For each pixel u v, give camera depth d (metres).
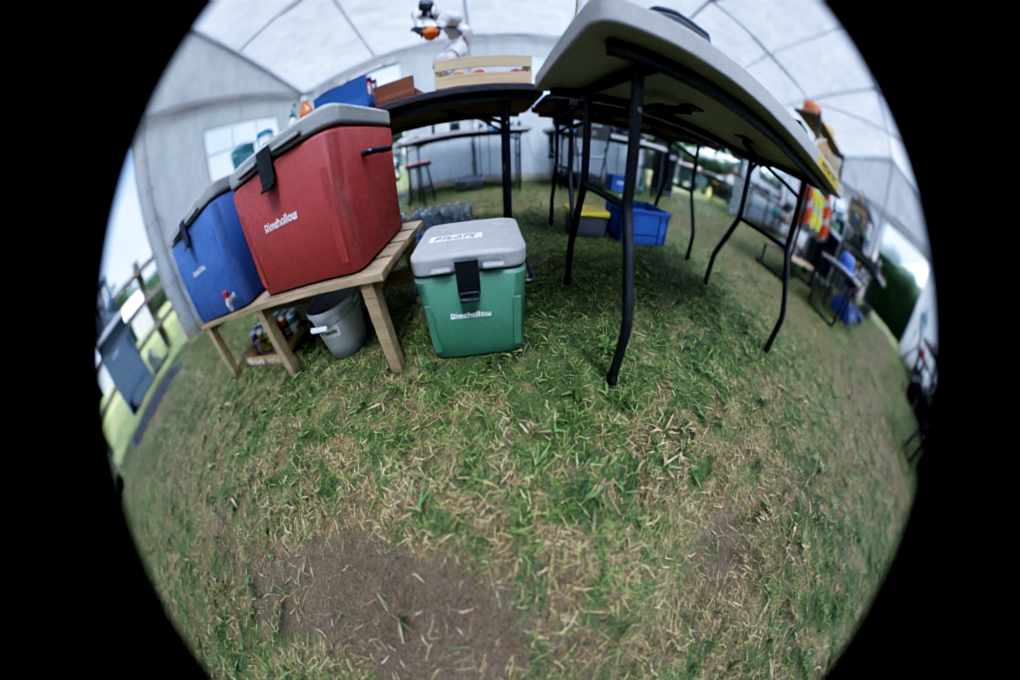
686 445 0.493
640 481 0.450
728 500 0.369
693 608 0.236
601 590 0.308
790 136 0.212
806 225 0.938
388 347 0.635
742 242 2.004
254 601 0.154
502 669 0.216
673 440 0.509
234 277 0.402
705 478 0.423
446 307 0.624
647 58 0.233
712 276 1.158
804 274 1.618
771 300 1.013
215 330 0.499
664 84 0.350
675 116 0.603
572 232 0.890
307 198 0.369
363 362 0.726
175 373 0.570
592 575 0.330
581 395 0.615
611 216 1.514
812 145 0.190
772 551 0.238
